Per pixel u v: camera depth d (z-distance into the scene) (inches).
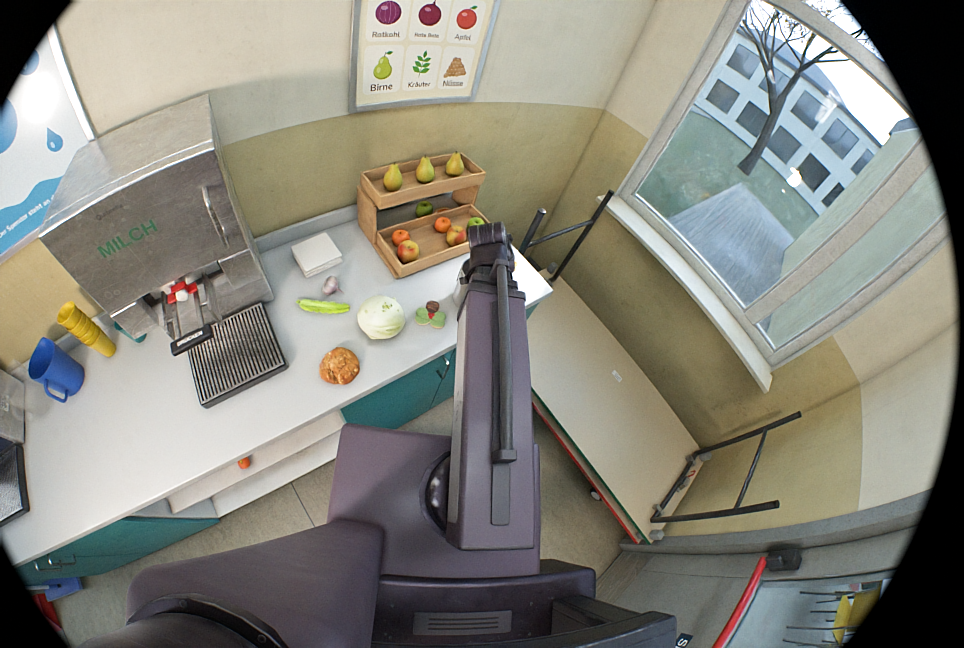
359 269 38.38
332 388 30.10
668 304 61.84
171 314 19.29
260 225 34.36
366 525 15.08
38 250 14.56
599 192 64.80
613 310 75.89
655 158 52.61
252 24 16.30
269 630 2.08
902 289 18.76
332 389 30.05
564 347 66.59
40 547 10.81
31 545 10.19
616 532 58.30
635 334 72.77
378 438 19.23
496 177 54.68
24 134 7.87
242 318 30.47
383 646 8.16
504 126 44.75
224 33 15.46
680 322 60.75
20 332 16.15
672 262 54.35
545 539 55.93
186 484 22.05
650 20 35.17
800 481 28.49
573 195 71.07
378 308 31.51
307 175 33.26
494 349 16.98
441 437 20.15
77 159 11.69
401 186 37.72
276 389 28.71
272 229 36.05
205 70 16.99
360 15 20.85
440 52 28.75
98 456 19.27
